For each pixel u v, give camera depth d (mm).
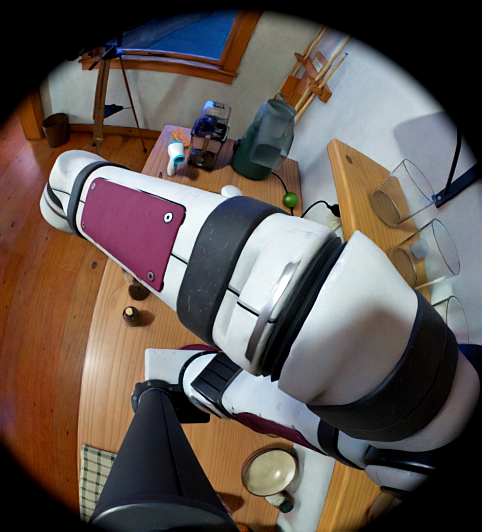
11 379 1069
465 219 253
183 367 425
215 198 82
